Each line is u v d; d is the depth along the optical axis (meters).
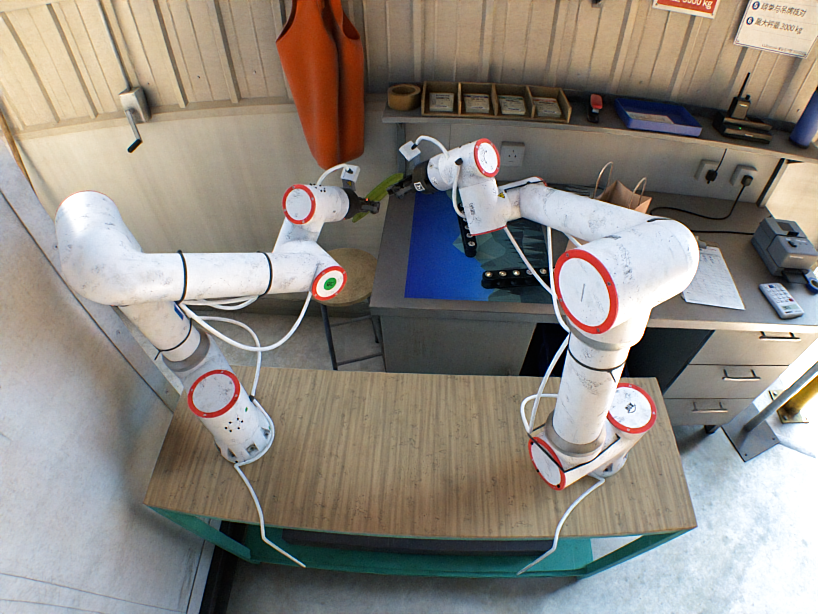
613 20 1.172
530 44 1.265
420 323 1.321
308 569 1.527
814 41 1.081
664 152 1.482
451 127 1.499
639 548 1.033
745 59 1.172
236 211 1.851
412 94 1.271
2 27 1.209
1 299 0.615
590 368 0.614
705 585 1.408
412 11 1.208
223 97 1.459
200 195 1.790
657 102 1.324
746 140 1.235
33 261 0.686
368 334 2.284
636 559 1.509
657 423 1.015
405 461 0.974
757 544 1.485
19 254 0.651
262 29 1.271
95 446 0.863
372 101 1.434
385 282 1.278
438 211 1.503
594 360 0.603
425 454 0.985
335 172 1.675
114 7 1.186
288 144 1.588
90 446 0.846
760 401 1.940
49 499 0.709
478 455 0.981
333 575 1.514
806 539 1.468
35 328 0.697
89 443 0.844
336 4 1.109
